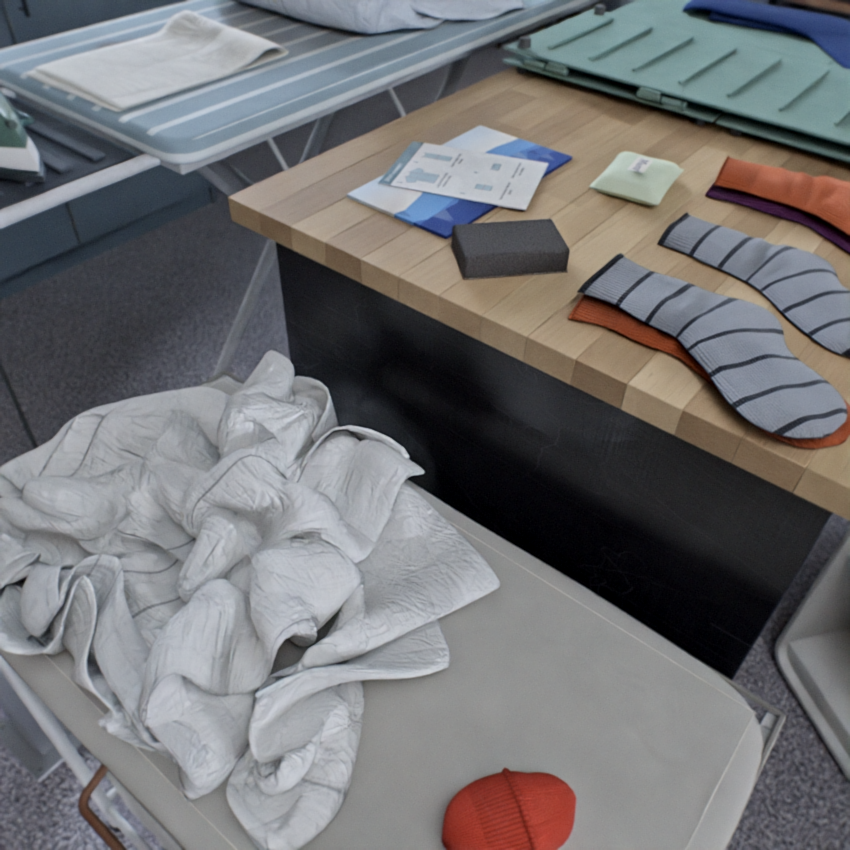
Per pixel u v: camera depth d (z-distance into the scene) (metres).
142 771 0.539
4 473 0.662
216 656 0.526
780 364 0.532
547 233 0.651
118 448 0.694
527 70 0.998
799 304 0.610
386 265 0.648
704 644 0.685
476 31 1.023
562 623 0.634
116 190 2.165
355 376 0.806
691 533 0.622
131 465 0.674
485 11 1.061
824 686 1.253
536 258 0.633
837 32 1.065
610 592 0.730
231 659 0.546
